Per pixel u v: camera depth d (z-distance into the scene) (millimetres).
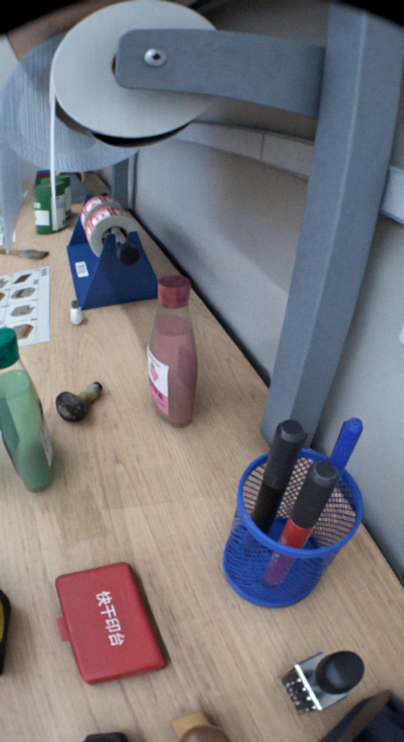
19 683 214
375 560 317
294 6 216
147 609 277
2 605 243
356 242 250
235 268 528
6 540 302
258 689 234
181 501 352
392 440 319
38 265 704
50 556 299
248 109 377
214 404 446
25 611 259
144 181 862
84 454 381
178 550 317
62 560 298
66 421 410
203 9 297
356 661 168
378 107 176
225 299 583
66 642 247
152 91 191
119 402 437
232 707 223
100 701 217
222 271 570
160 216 796
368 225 243
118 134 207
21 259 730
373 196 227
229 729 210
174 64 159
